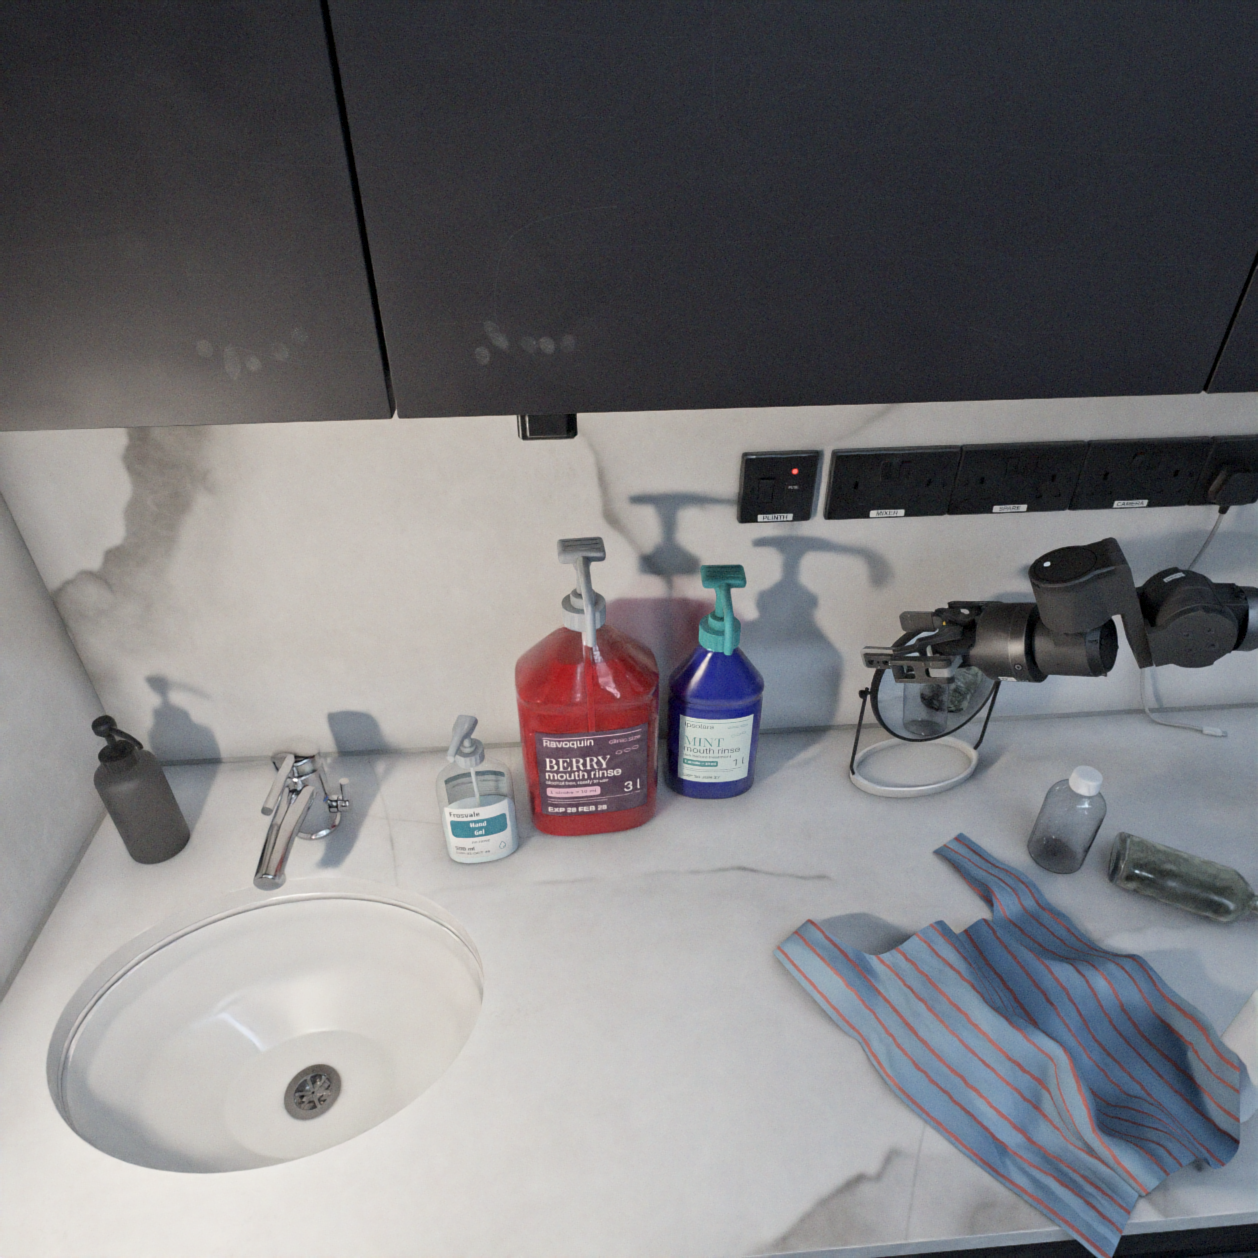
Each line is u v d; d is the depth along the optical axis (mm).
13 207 451
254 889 984
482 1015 853
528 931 931
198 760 1142
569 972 891
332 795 1041
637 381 530
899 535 1020
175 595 995
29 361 497
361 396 523
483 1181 731
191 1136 908
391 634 1049
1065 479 982
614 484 954
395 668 1080
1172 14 439
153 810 969
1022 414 941
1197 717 1210
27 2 403
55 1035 845
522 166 458
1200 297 526
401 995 1024
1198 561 1075
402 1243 695
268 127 439
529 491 952
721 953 908
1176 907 953
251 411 523
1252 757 1144
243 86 428
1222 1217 714
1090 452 965
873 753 1142
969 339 530
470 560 997
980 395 552
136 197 453
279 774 939
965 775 1097
